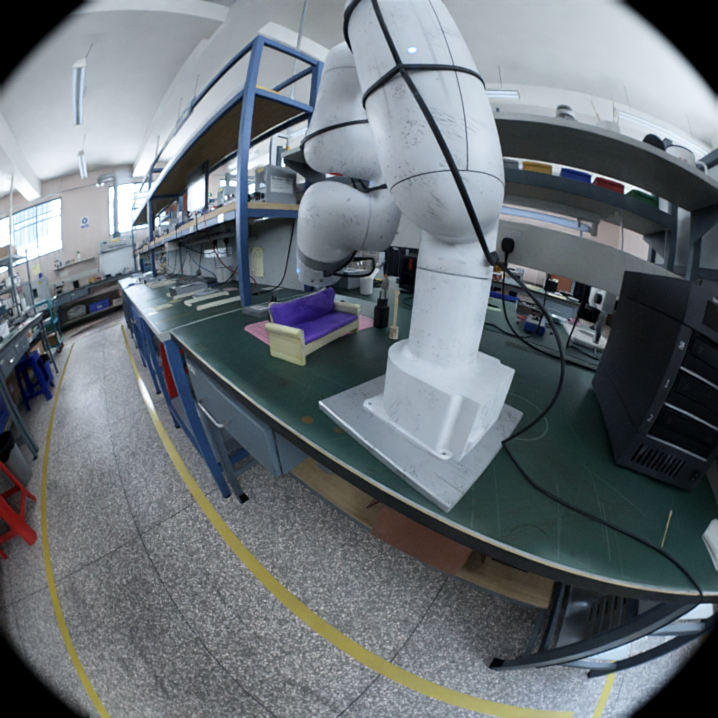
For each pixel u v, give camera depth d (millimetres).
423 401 242
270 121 757
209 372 437
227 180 1406
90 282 3205
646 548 91
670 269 307
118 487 826
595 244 408
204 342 525
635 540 107
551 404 179
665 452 144
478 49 1005
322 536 842
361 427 286
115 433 1144
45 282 2297
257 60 405
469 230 140
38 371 1118
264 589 615
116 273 3844
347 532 865
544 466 232
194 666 279
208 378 518
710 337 82
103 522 628
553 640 319
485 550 170
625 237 3650
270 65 1509
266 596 592
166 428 1283
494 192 111
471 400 209
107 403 1387
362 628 516
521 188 581
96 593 334
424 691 288
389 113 100
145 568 541
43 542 340
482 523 182
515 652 338
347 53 142
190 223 933
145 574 519
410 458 244
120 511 718
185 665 268
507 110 1737
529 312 1030
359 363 458
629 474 185
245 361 448
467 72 70
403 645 453
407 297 1136
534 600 408
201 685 222
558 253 485
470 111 83
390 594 630
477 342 245
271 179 734
